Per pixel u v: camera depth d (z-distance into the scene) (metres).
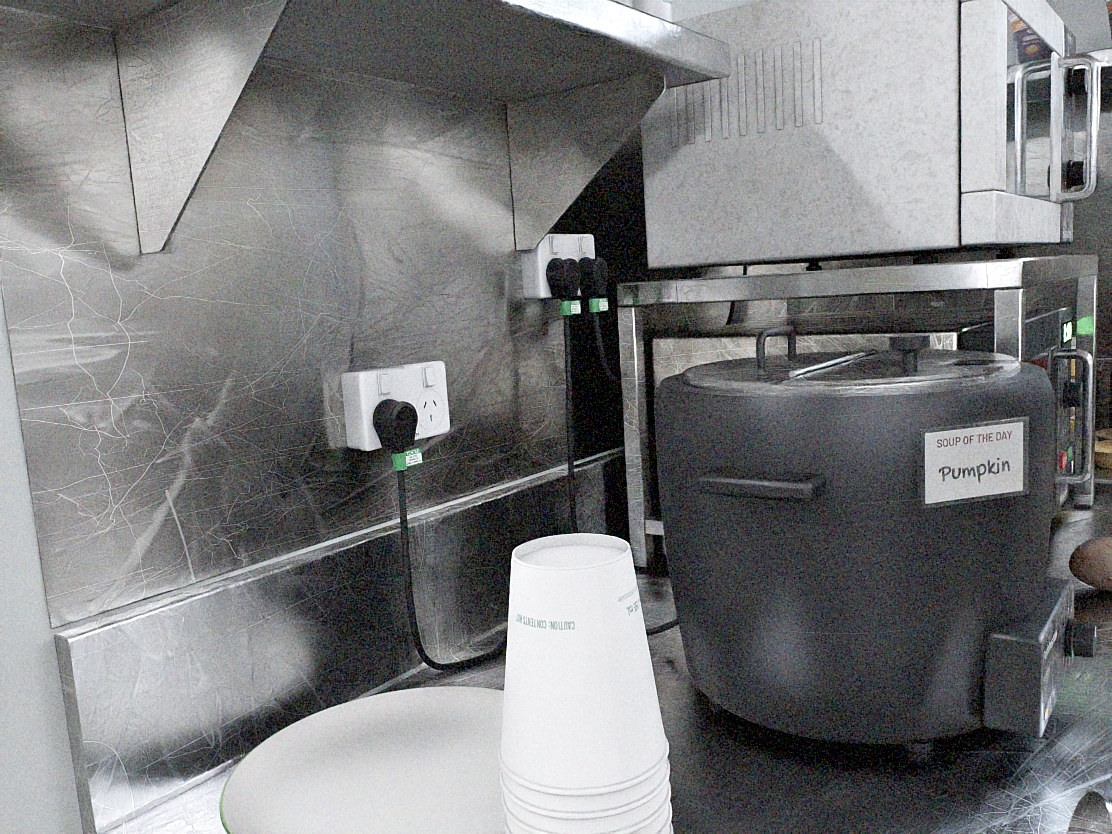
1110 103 1.922
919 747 0.723
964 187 0.949
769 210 1.075
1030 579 0.715
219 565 0.784
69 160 0.674
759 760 0.727
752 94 1.066
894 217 0.994
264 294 0.811
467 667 0.942
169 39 0.657
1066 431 1.352
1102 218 1.959
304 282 0.845
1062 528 1.294
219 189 0.772
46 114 0.660
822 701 0.711
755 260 1.095
